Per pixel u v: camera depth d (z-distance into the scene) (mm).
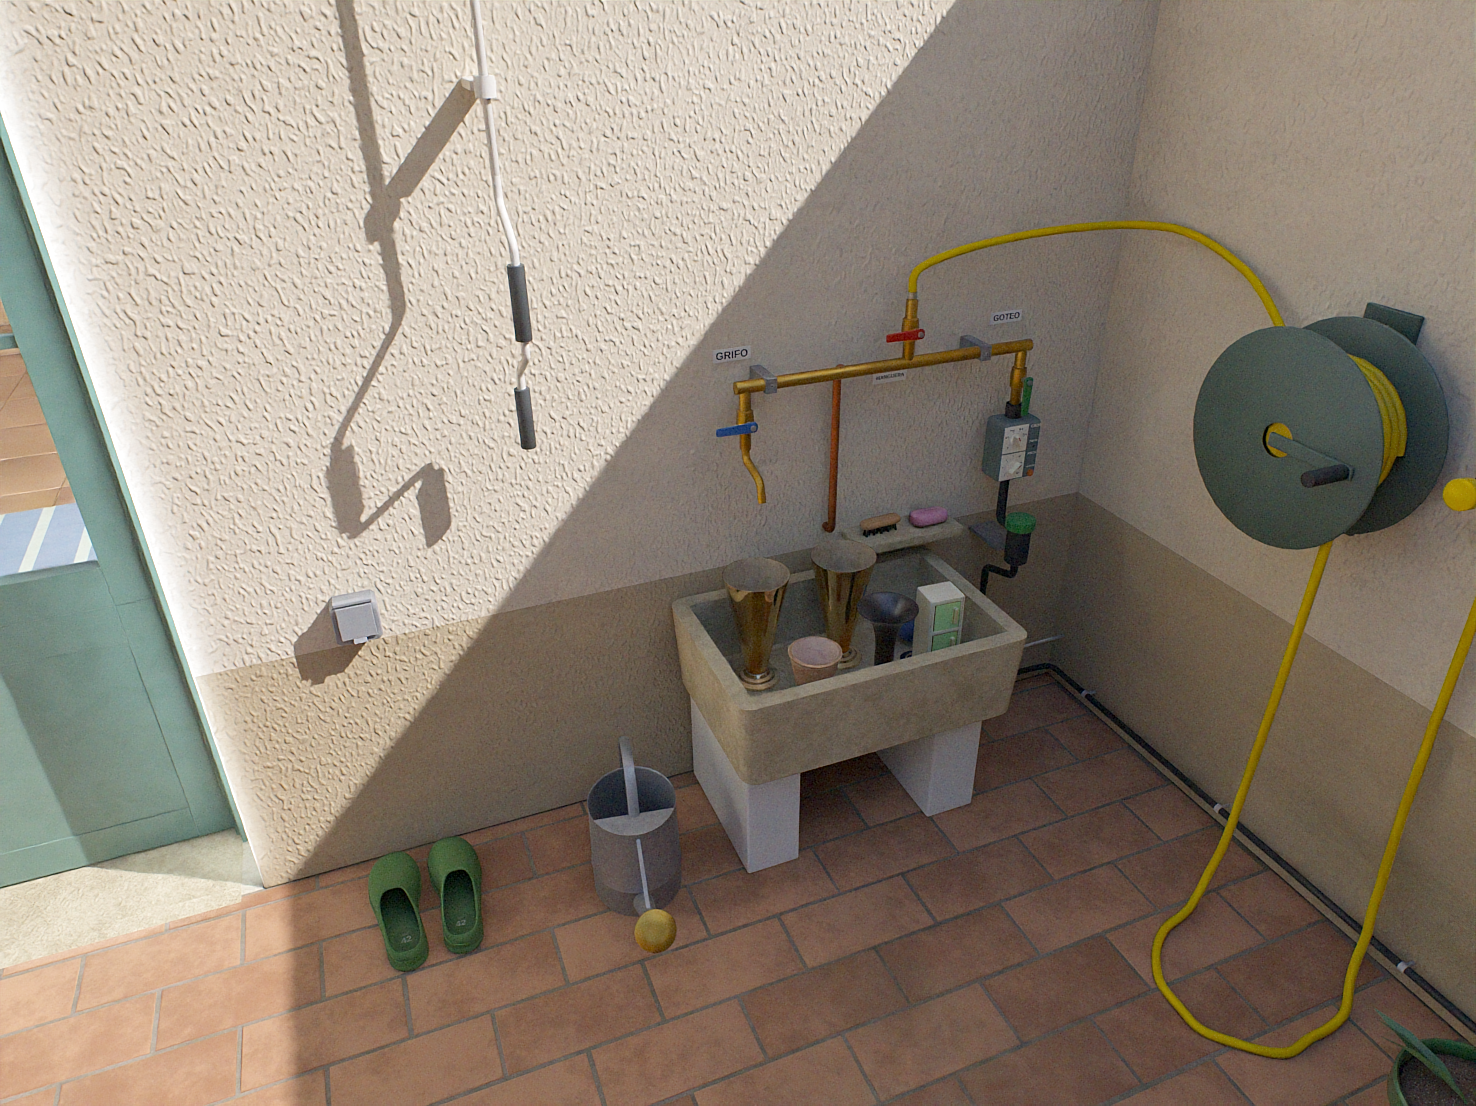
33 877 2154
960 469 2343
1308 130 1754
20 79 1393
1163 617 2321
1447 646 1701
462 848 2145
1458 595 1666
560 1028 1848
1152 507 2286
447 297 1737
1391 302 1676
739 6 1702
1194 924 2037
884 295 2059
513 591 2045
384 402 1778
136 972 1963
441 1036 1836
